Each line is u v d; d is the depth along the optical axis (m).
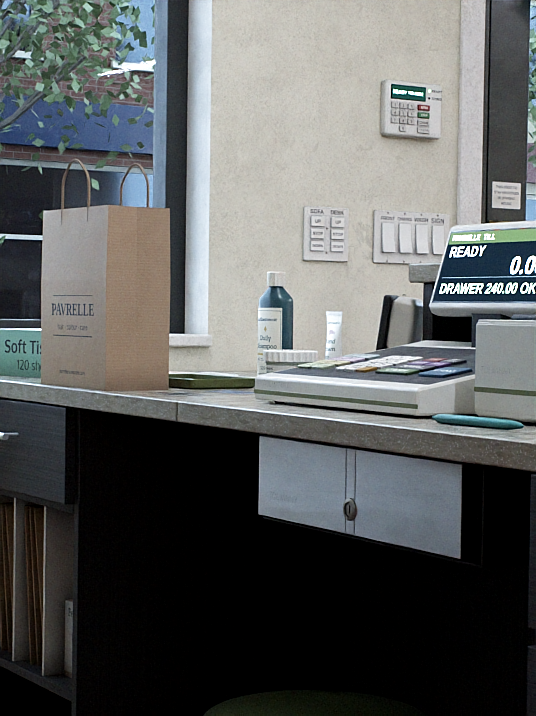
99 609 2.505
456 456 1.655
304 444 1.948
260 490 2.035
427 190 3.528
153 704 2.563
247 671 2.657
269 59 3.296
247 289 3.286
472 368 1.959
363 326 3.447
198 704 2.608
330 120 3.383
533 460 1.554
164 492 2.560
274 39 3.301
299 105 3.339
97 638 2.505
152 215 2.425
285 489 1.985
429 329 2.374
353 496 1.860
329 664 2.746
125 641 2.532
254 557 2.656
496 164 3.657
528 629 2.339
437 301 2.222
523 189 3.709
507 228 2.146
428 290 2.375
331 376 2.046
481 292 2.148
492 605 2.408
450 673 2.494
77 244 2.458
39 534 2.712
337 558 2.747
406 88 3.454
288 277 3.339
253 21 3.272
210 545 2.610
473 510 1.700
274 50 3.302
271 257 3.315
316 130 3.364
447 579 2.499
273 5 3.297
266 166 3.301
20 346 2.815
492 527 1.688
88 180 2.430
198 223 3.269
